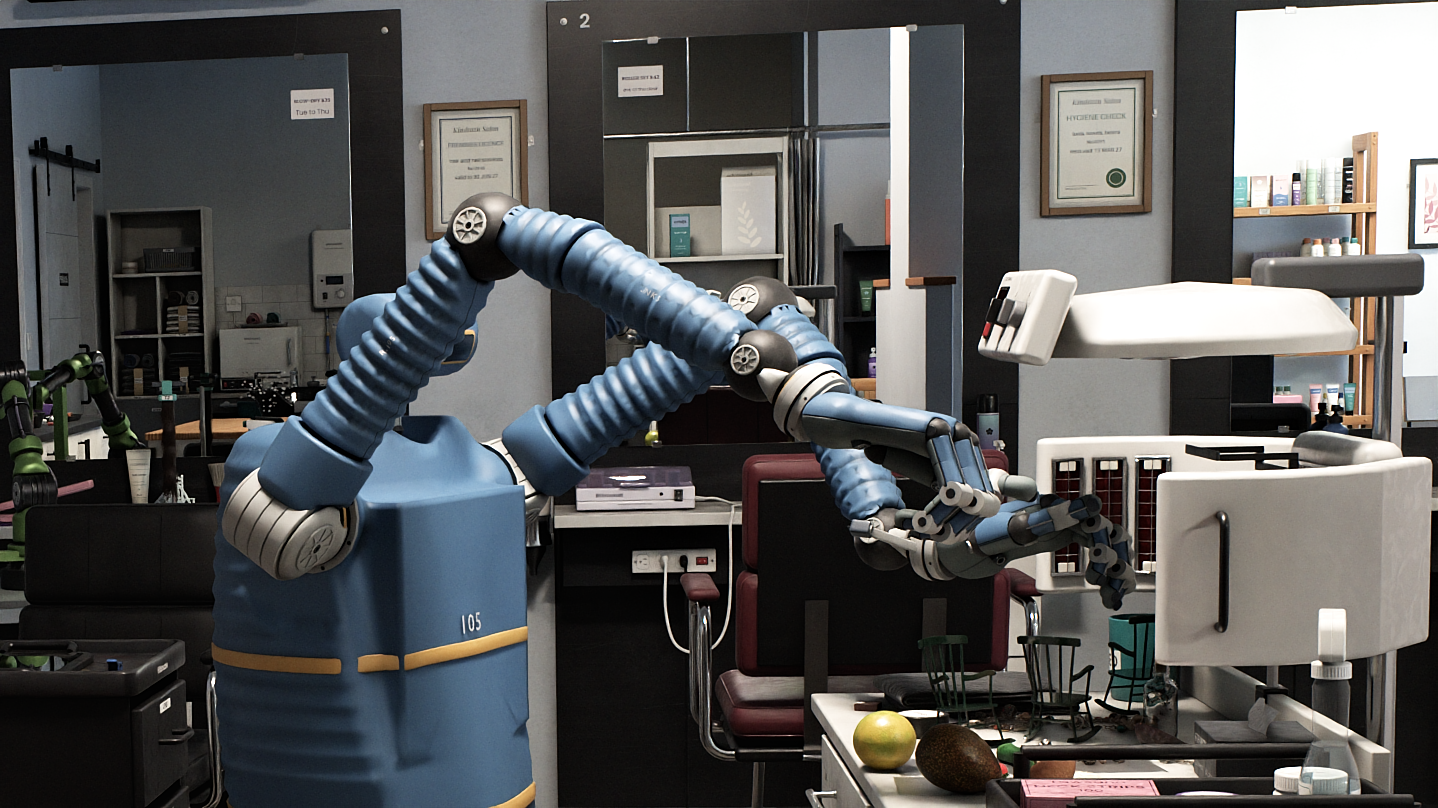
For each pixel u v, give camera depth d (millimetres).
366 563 3534
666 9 6478
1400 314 3202
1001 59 6376
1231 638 2909
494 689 3704
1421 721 6412
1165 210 6388
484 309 6656
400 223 6634
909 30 6392
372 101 6609
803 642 4771
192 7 6675
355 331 3590
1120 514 3630
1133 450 3617
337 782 3535
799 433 3026
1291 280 3190
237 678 3621
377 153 6622
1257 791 2806
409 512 3516
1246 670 6459
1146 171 6361
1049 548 3369
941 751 2990
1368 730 3272
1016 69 6374
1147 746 2834
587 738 6716
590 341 6599
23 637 5560
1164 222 6391
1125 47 6358
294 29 6616
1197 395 6400
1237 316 3082
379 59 6594
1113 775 3095
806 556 4728
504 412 6678
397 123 6606
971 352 6467
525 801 3741
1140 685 3566
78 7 6717
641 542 6469
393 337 3342
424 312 3324
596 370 6605
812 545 4721
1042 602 6538
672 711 6676
